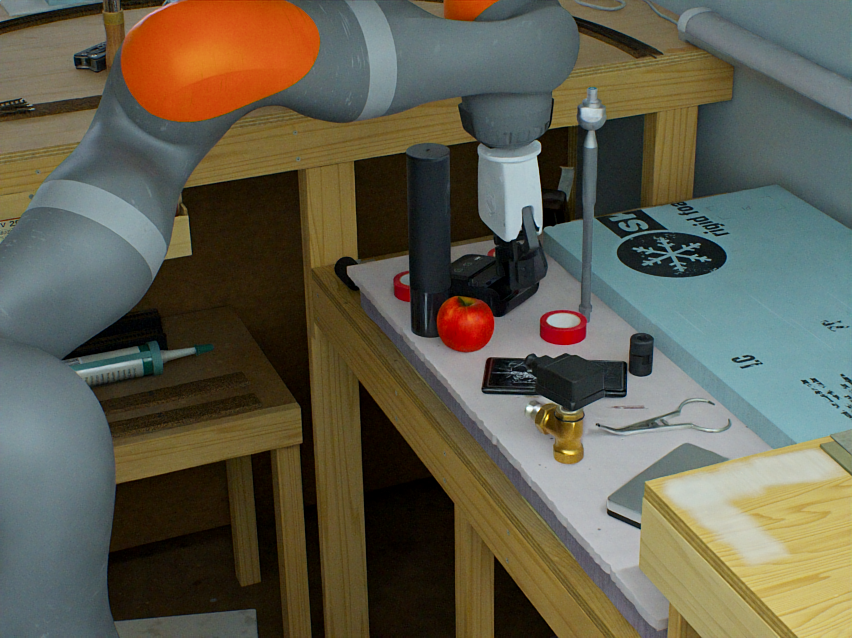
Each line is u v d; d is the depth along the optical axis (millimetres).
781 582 1229
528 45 1738
